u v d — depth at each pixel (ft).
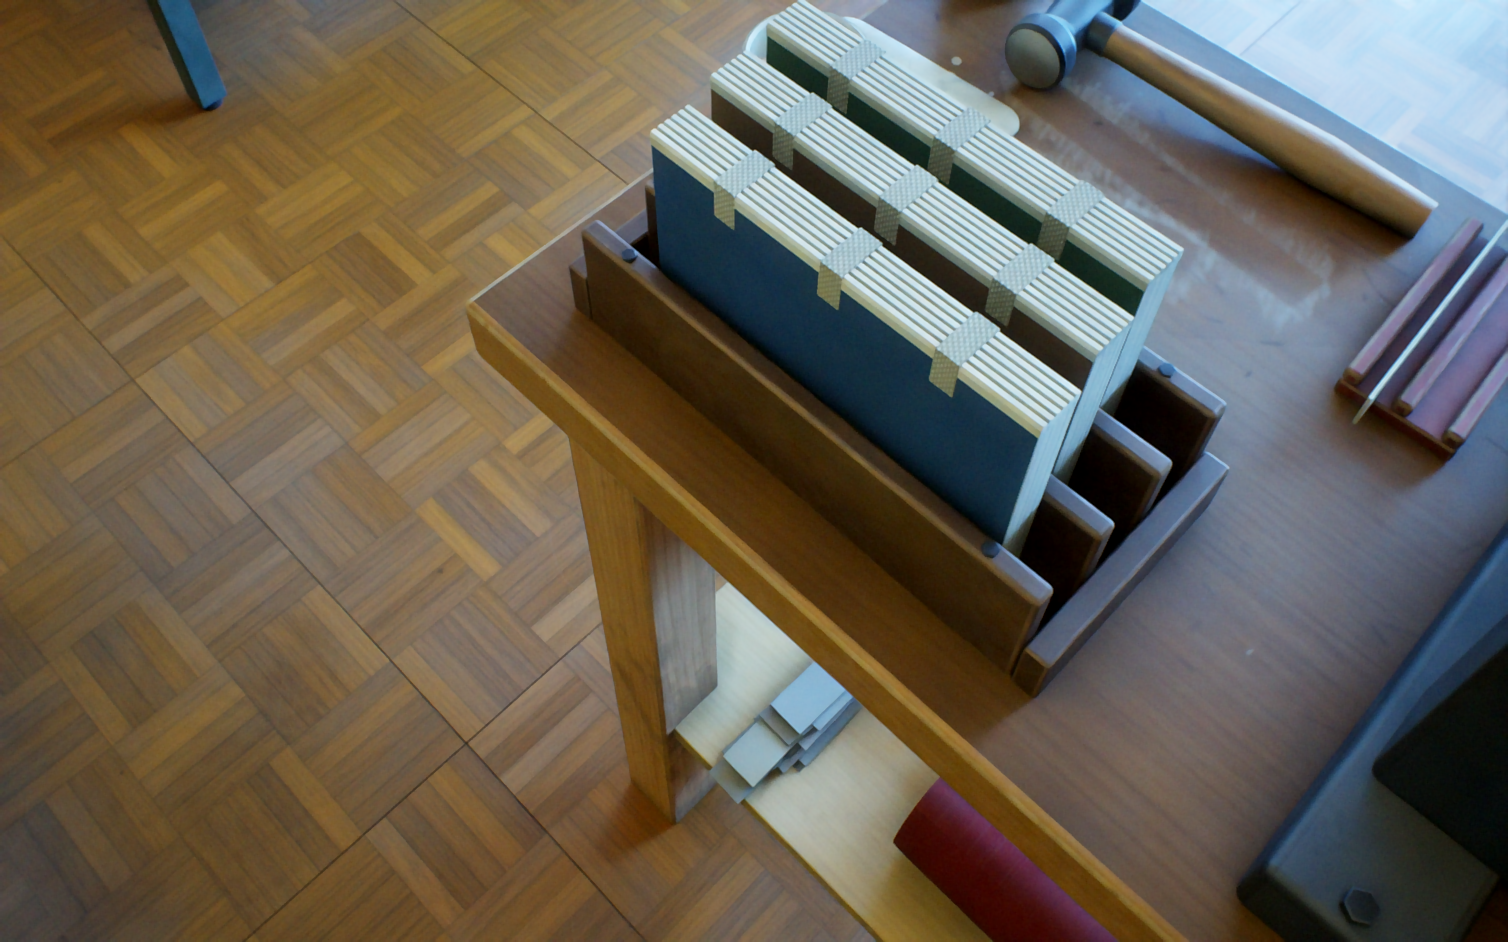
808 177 1.853
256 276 5.382
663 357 2.123
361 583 4.638
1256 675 1.920
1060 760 1.847
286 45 6.126
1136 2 2.608
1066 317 1.651
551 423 5.007
